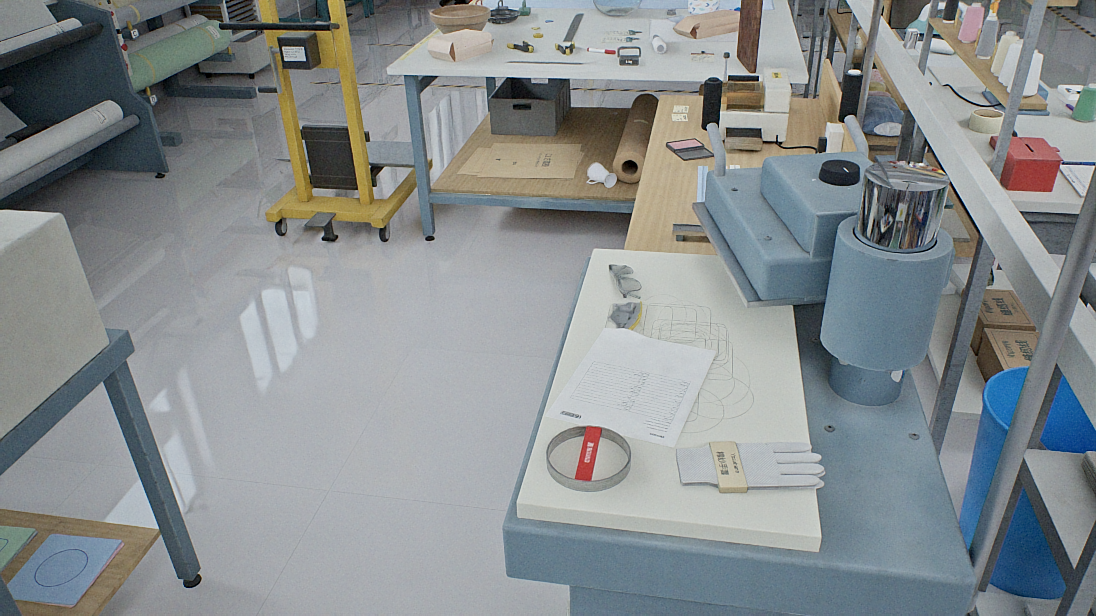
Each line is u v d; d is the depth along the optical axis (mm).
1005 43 2149
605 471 1232
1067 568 1531
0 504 2550
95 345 1782
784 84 2698
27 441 1616
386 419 2849
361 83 6396
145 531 2138
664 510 1160
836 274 1316
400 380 3042
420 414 2867
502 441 2732
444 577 2255
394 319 3409
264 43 6690
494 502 2493
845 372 1387
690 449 1252
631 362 1467
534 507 1180
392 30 7917
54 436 2826
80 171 4967
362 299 3557
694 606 1327
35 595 1964
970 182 1999
